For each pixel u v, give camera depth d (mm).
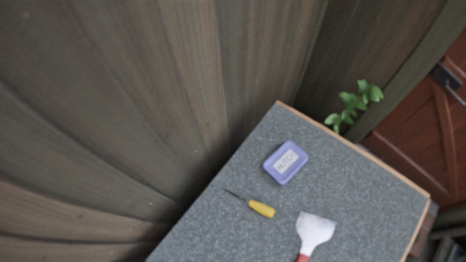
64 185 322
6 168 208
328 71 1182
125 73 319
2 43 140
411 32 688
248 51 622
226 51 523
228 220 636
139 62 325
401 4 635
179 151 634
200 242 616
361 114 1209
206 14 374
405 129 1136
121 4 237
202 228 634
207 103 598
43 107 228
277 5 582
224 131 822
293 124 739
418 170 1241
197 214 653
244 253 590
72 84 244
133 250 760
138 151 458
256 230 614
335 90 1237
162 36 323
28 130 213
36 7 149
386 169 633
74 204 358
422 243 1262
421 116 989
